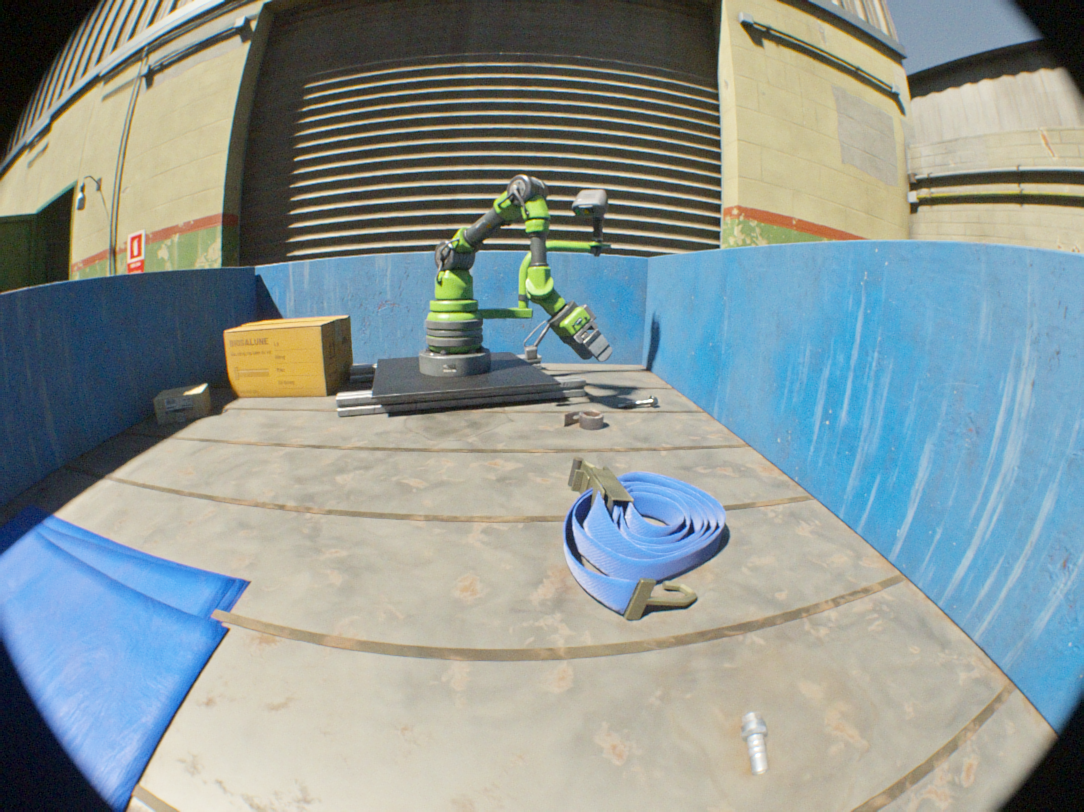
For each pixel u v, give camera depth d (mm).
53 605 140
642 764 182
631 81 1697
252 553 342
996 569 195
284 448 606
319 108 1559
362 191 1731
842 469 448
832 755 156
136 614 201
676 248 1975
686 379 992
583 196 975
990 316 223
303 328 849
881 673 210
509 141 1738
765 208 1747
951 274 265
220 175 1419
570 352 1343
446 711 218
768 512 477
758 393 667
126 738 90
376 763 167
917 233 1765
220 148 1372
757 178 1700
